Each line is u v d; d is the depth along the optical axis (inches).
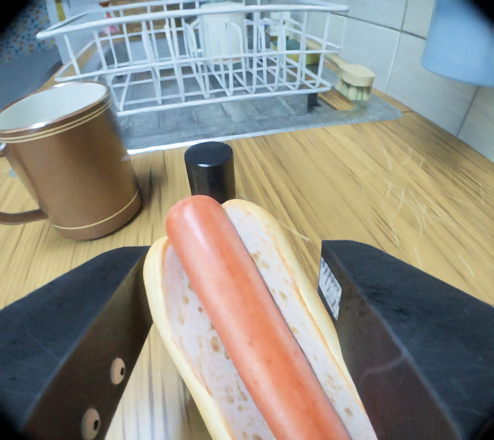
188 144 11.73
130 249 3.51
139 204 8.59
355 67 15.30
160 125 13.48
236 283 2.79
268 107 15.09
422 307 2.22
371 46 16.76
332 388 3.08
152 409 4.77
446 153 11.27
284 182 9.75
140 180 9.96
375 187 9.49
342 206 8.79
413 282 2.61
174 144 11.61
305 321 3.08
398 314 2.15
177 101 16.01
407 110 14.66
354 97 15.16
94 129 6.12
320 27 21.78
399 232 7.92
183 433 4.50
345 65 15.51
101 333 2.24
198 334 3.09
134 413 4.71
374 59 16.84
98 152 6.45
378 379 2.11
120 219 7.90
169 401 4.88
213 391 2.85
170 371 5.29
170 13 10.06
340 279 3.02
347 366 2.81
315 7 11.25
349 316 2.77
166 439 4.42
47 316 2.17
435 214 8.47
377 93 16.54
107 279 2.78
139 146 11.48
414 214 8.48
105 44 30.89
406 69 14.57
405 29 13.76
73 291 2.56
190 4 47.30
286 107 15.08
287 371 2.69
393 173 10.11
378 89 17.12
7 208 8.97
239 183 9.74
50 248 7.62
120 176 7.37
